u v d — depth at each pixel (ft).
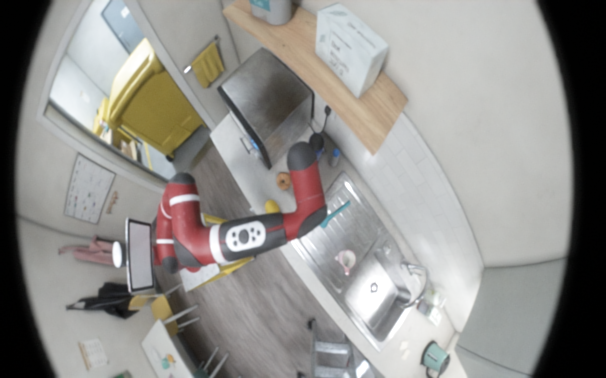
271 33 1.634
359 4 1.167
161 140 5.509
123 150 5.454
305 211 1.380
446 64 0.803
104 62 4.642
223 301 5.500
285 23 1.669
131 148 6.351
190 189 1.398
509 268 0.571
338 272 2.885
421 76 1.103
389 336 2.487
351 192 3.183
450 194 1.377
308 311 5.352
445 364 1.527
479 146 0.807
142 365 2.356
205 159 6.744
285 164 3.343
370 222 3.042
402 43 1.080
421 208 2.018
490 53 0.369
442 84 0.939
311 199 1.394
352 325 2.631
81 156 1.665
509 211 0.572
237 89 2.724
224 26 3.872
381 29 1.171
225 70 5.031
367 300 3.171
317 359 4.897
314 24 1.647
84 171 1.895
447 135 1.140
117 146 5.873
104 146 2.650
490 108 0.562
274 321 5.312
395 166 2.137
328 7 1.128
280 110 2.577
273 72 2.761
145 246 1.716
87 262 2.087
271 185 3.268
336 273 2.884
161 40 2.616
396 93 1.402
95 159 2.213
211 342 5.099
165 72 3.733
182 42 3.168
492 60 0.377
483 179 0.863
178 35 2.939
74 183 1.571
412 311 2.554
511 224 0.554
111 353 1.463
